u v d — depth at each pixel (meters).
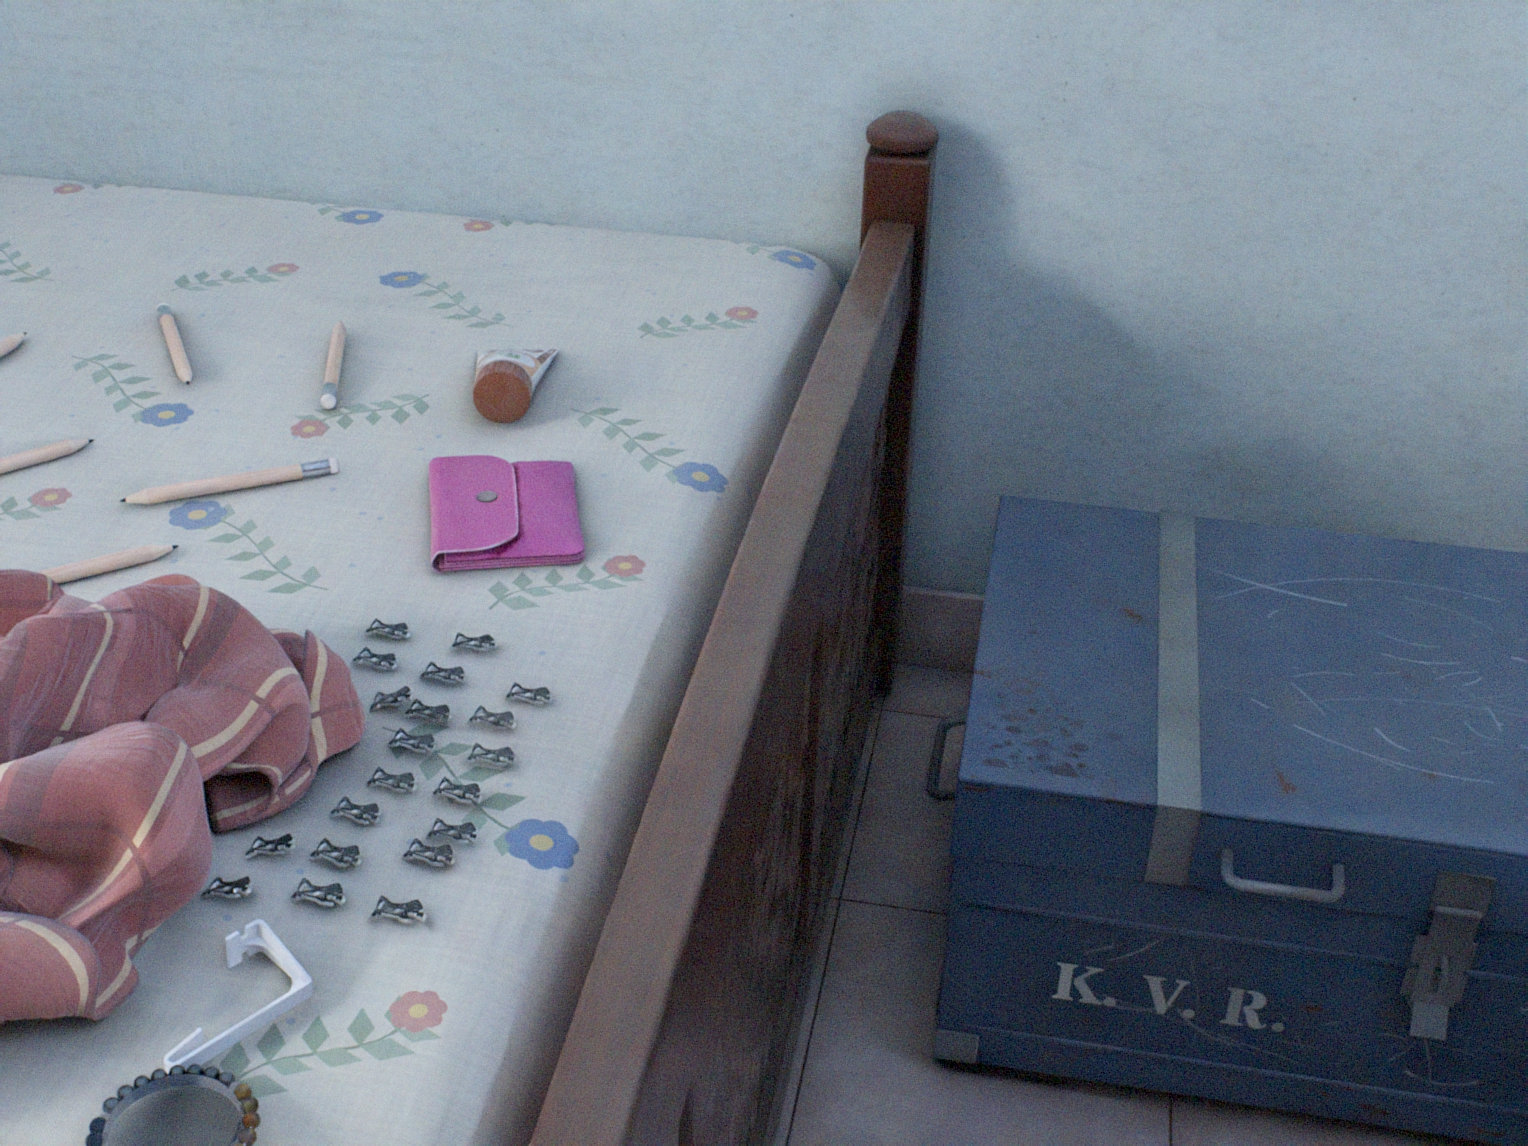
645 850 0.940
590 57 1.787
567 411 1.451
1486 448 1.822
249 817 1.020
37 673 0.953
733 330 1.581
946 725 1.700
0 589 1.081
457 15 1.790
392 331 1.567
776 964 1.428
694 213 1.850
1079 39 1.691
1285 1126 1.528
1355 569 1.659
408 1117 0.858
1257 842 1.376
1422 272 1.743
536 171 1.859
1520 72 1.634
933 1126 1.521
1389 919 1.395
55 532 1.284
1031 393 1.883
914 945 1.699
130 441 1.395
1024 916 1.460
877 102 1.757
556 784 1.064
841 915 1.731
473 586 1.235
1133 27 1.676
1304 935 1.418
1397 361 1.793
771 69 1.759
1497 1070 1.451
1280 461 1.870
